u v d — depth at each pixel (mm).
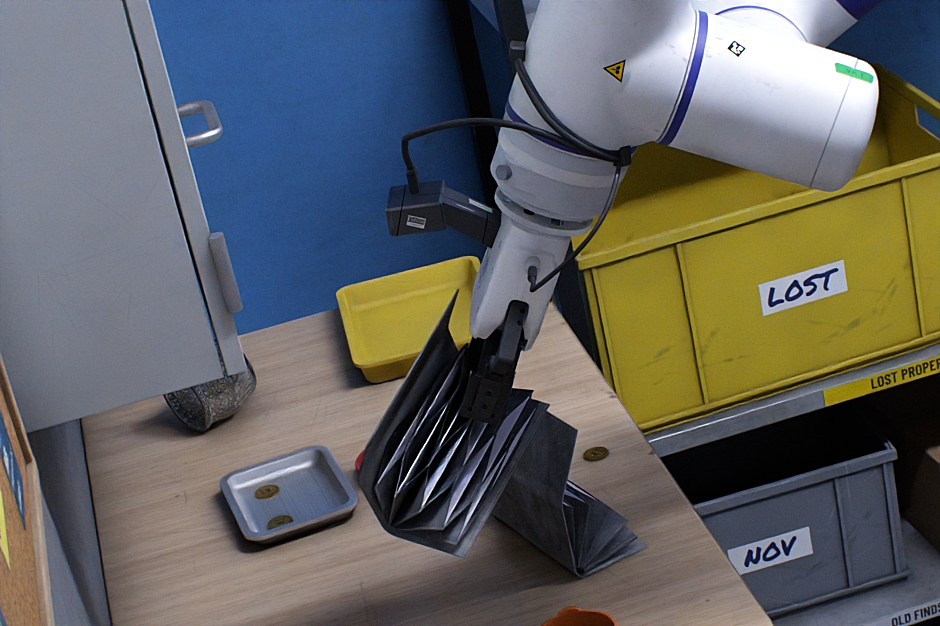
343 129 3088
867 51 3224
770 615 3108
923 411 3225
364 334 2375
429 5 3050
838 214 2845
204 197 3079
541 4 1560
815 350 2911
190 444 2230
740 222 2808
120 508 2135
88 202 1564
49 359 1601
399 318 2394
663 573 1837
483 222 1638
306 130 3077
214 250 1595
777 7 1650
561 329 2298
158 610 1946
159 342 1616
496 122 1565
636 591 1821
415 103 3098
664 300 2829
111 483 2187
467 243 3194
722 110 1548
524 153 1583
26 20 1505
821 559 3096
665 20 1533
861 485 3062
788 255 2849
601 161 1578
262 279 3144
